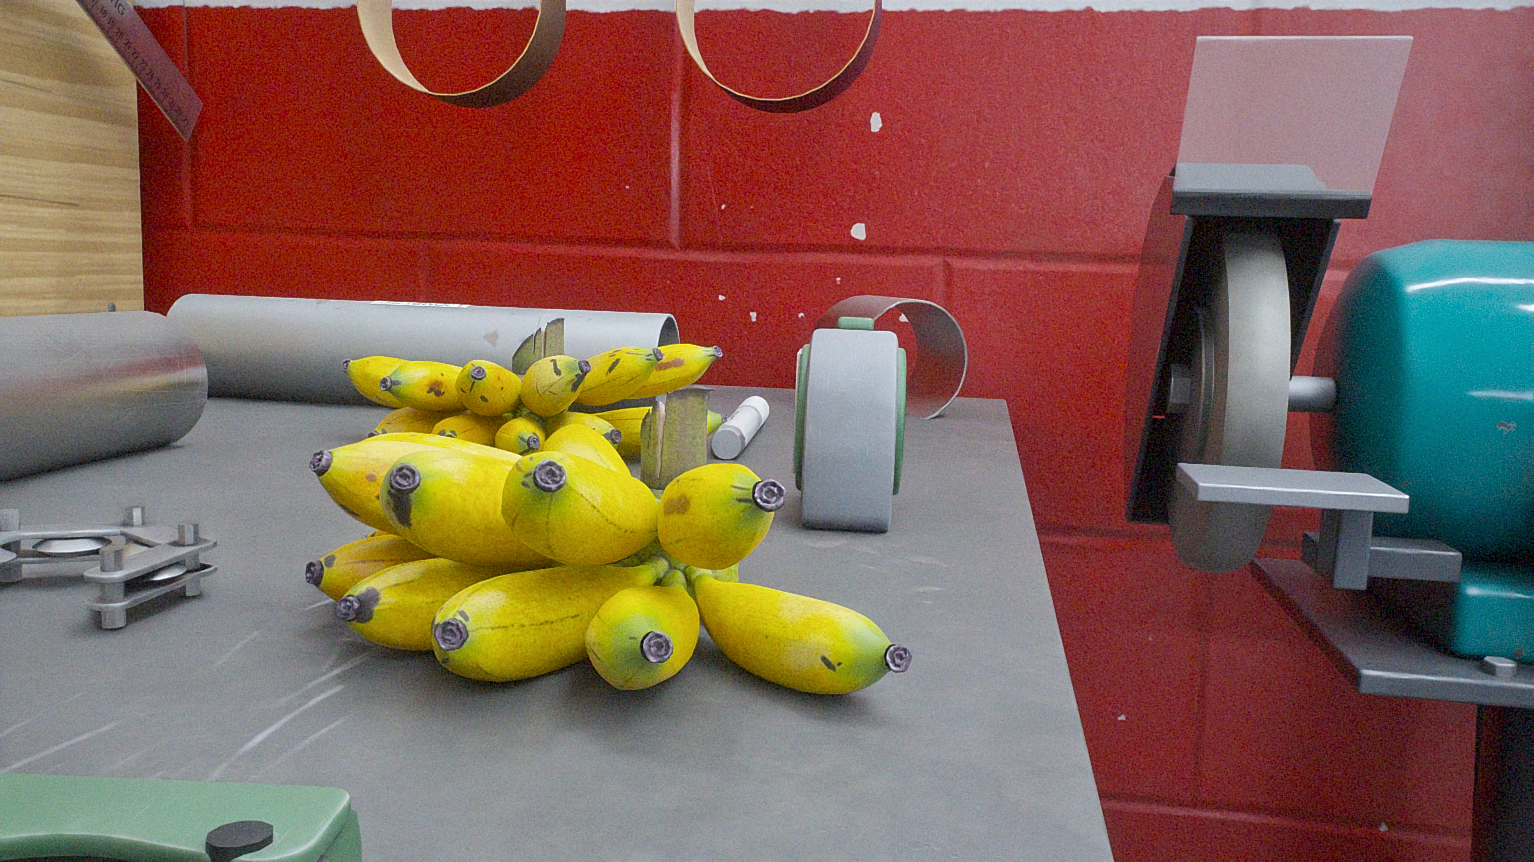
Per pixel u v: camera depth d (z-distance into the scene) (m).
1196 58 0.889
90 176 0.952
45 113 0.905
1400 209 0.880
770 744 0.249
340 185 1.003
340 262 1.011
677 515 0.255
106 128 0.967
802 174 0.943
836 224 0.944
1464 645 0.622
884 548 0.423
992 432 0.732
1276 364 0.612
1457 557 0.617
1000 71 0.911
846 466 0.441
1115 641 0.947
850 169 0.937
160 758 0.233
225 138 1.014
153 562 0.316
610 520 0.266
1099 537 0.940
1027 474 0.943
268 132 1.008
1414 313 0.632
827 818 0.216
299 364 0.745
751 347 0.965
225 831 0.140
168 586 0.321
